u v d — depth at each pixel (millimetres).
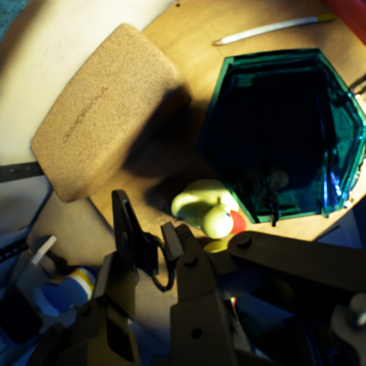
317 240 498
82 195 246
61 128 205
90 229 441
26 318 648
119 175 280
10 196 377
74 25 185
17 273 665
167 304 428
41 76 218
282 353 652
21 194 414
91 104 189
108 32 237
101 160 202
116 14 214
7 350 1190
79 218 445
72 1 149
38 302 588
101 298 65
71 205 444
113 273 82
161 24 222
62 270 512
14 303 648
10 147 273
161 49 230
